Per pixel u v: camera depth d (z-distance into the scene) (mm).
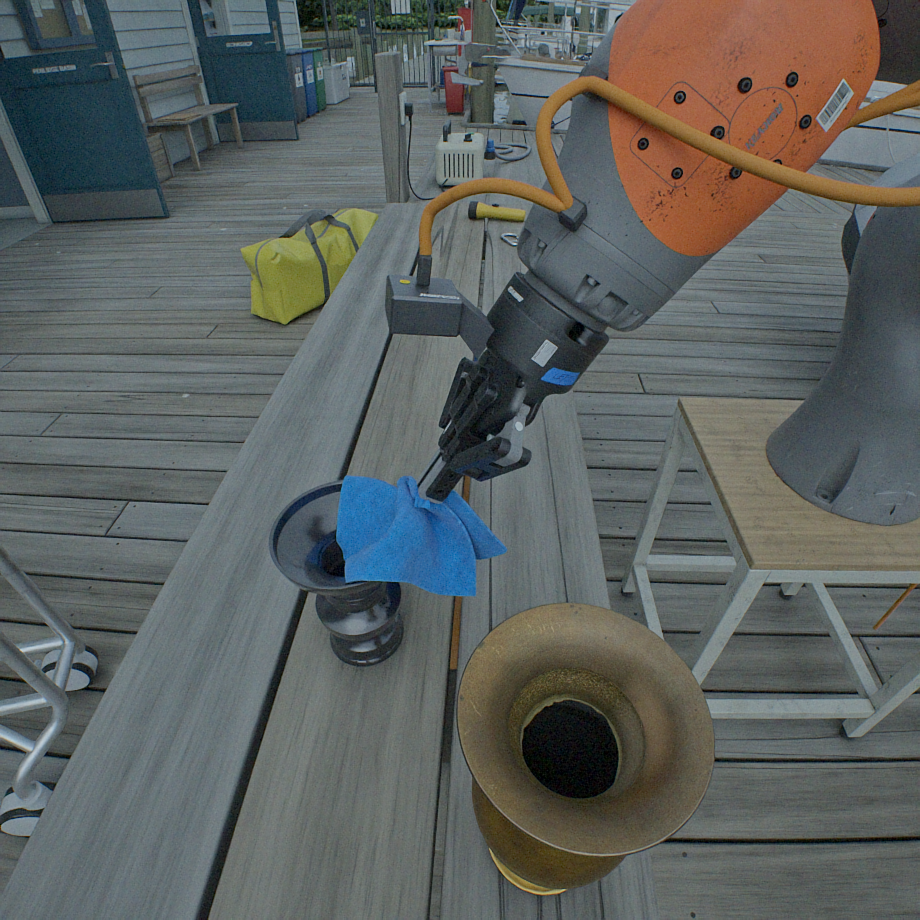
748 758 1024
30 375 2156
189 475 1668
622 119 255
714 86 229
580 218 273
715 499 798
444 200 285
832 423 715
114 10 4293
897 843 888
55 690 836
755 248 3241
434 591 427
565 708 350
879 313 618
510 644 276
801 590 1319
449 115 7577
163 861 365
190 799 398
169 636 507
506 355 327
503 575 562
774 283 2817
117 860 364
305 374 871
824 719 1069
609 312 303
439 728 442
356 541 447
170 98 5249
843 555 678
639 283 288
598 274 286
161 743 430
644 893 351
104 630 1261
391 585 476
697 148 229
